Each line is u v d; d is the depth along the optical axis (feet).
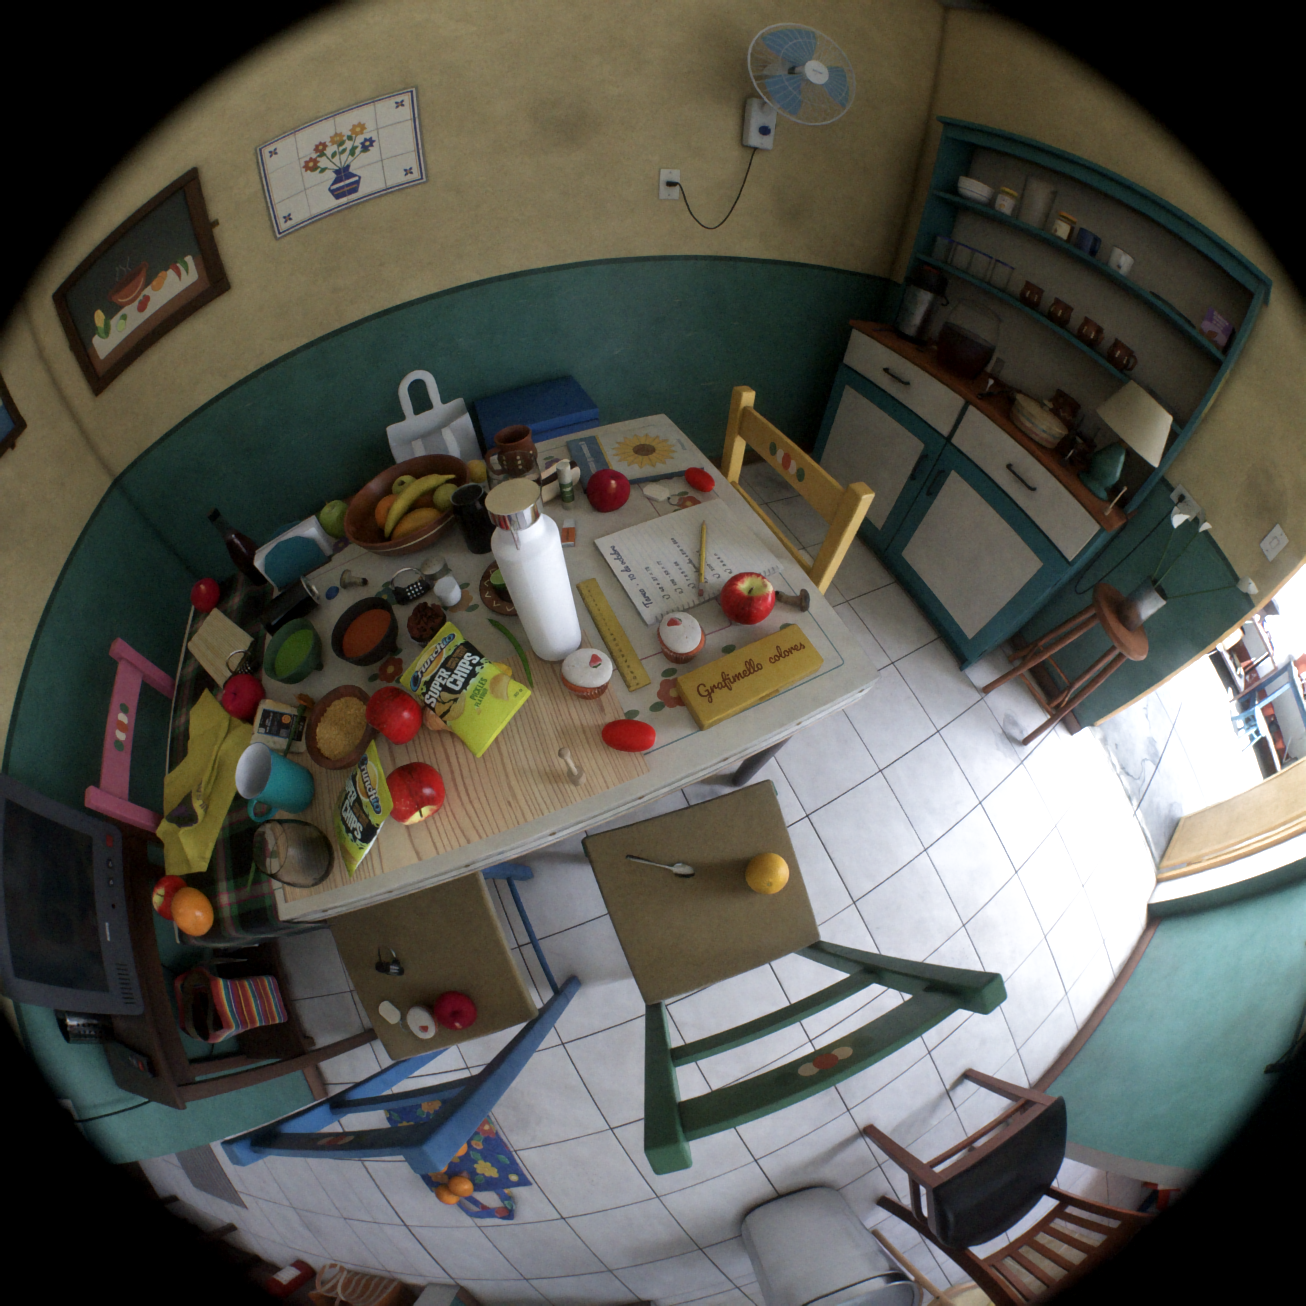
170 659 2.849
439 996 1.859
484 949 2.168
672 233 3.168
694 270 3.653
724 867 2.488
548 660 1.934
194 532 3.122
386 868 1.481
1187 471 1.906
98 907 0.704
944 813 4.051
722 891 2.415
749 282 3.965
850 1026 3.009
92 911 0.642
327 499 4.052
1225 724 4.555
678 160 2.376
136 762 2.018
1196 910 2.178
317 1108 0.885
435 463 2.411
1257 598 1.431
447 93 1.036
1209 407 1.259
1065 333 2.237
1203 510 1.807
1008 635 4.632
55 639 1.142
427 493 2.265
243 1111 1.119
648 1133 0.751
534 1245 1.543
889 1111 2.458
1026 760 4.336
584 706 1.881
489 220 2.423
